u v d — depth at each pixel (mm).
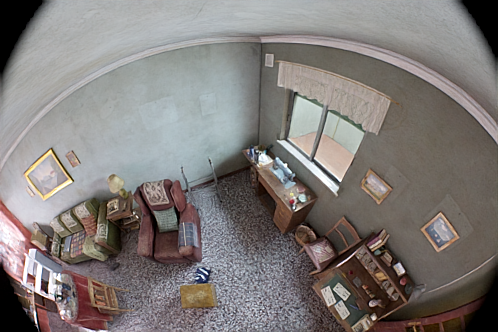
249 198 2855
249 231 2373
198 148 2497
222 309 1461
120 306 1117
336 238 1827
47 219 1064
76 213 1374
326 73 1151
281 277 1816
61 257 947
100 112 1258
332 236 1900
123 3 122
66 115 894
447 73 195
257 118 2710
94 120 1252
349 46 826
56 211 1238
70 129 1033
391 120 819
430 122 515
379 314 716
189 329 1170
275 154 2669
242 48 1749
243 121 2608
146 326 1027
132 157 1921
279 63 1618
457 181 367
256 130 2880
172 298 1480
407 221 835
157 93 1609
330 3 249
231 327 1269
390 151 910
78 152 1273
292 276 1816
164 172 2415
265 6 390
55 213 1226
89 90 992
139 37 520
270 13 491
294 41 1294
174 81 1633
